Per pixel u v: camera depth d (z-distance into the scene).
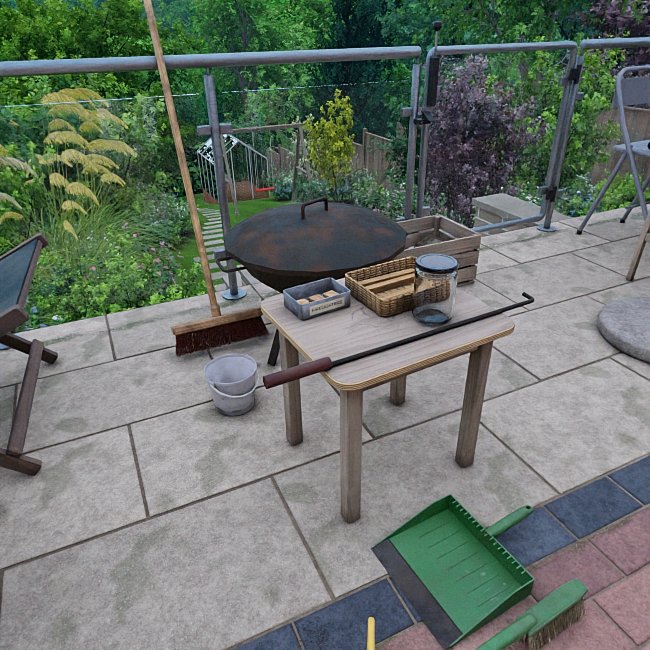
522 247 2.600
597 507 1.208
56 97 5.282
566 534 1.147
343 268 1.490
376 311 1.149
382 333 1.084
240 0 29.061
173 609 1.013
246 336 1.836
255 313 1.816
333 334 1.084
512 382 1.633
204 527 1.178
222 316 1.774
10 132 6.229
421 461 1.343
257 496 1.254
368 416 1.501
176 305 2.118
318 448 1.390
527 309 2.049
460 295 1.229
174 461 1.357
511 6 10.855
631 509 1.201
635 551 1.107
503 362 1.730
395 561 1.089
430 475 1.301
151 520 1.198
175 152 21.871
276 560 1.102
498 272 2.347
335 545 1.131
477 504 1.221
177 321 2.002
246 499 1.246
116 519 1.200
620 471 1.302
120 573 1.082
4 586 1.062
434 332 1.072
